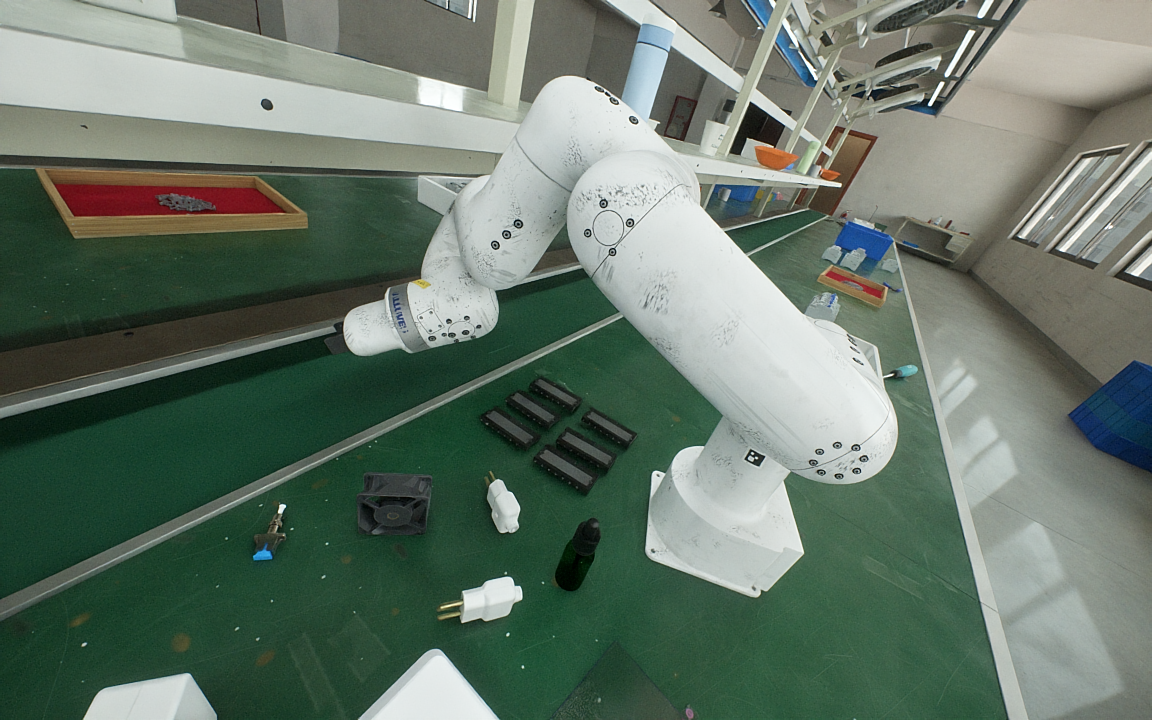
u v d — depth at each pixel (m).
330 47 4.079
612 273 0.246
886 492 0.645
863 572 0.499
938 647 0.440
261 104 0.289
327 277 0.745
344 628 0.319
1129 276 4.813
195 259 0.684
